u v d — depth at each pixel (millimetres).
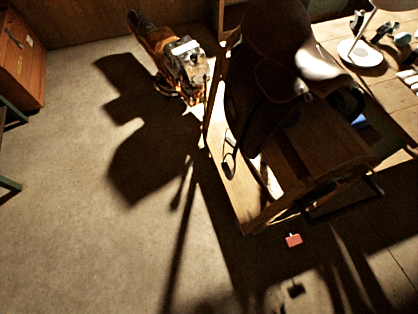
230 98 925
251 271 1250
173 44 1427
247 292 1199
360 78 910
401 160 1348
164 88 1895
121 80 2038
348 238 1340
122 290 1204
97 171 1567
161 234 1351
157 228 1369
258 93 724
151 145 1677
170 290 1204
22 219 1397
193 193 1484
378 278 1233
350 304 1172
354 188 1502
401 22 1117
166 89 1894
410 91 872
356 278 1233
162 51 1636
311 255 1292
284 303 1174
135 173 1559
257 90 741
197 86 1525
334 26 1100
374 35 1061
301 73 660
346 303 1174
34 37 2034
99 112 1843
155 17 2342
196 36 2383
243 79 780
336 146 635
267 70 721
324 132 663
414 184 1517
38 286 1213
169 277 1235
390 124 819
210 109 1363
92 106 1877
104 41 2339
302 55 691
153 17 2335
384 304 1172
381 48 1010
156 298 1185
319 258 1284
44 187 1506
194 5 2373
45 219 1397
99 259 1281
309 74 638
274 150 808
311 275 1240
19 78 1612
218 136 1515
